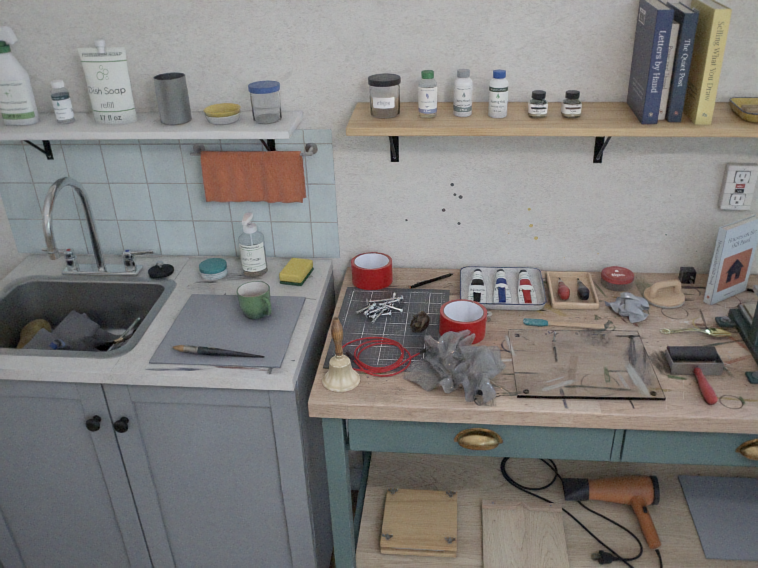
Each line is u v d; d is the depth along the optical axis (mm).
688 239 1904
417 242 1989
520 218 1923
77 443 1756
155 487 1803
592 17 1659
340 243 2014
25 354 1668
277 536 1847
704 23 1521
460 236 1967
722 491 2072
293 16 1726
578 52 1701
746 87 1700
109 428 1709
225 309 1808
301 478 1725
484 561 1887
